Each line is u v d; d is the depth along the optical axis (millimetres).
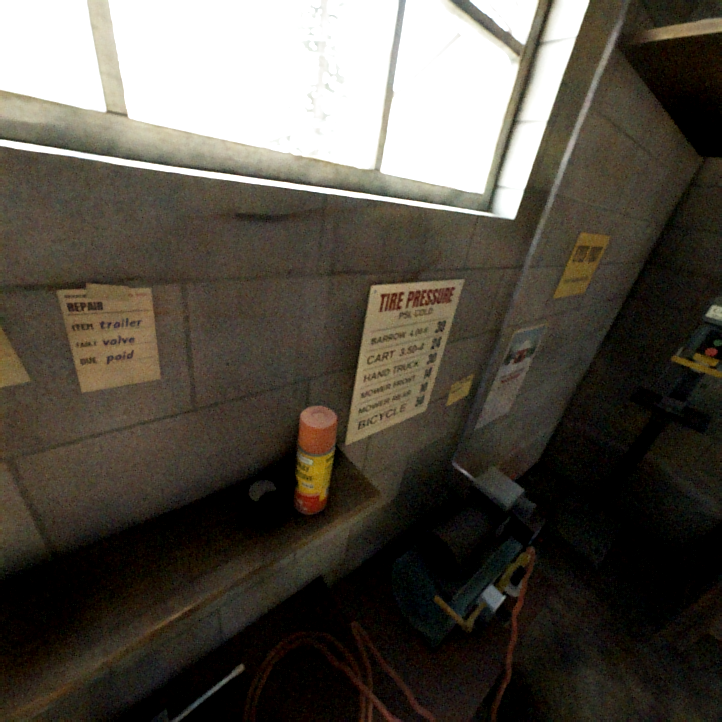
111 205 340
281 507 570
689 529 2001
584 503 2272
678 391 1719
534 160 771
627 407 2124
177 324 434
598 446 2299
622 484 2228
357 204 524
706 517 1931
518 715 1304
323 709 786
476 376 1117
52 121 343
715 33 659
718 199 1669
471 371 1074
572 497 2305
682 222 1779
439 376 952
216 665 825
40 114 336
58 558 477
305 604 971
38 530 442
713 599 1467
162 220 373
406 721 791
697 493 1940
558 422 2470
